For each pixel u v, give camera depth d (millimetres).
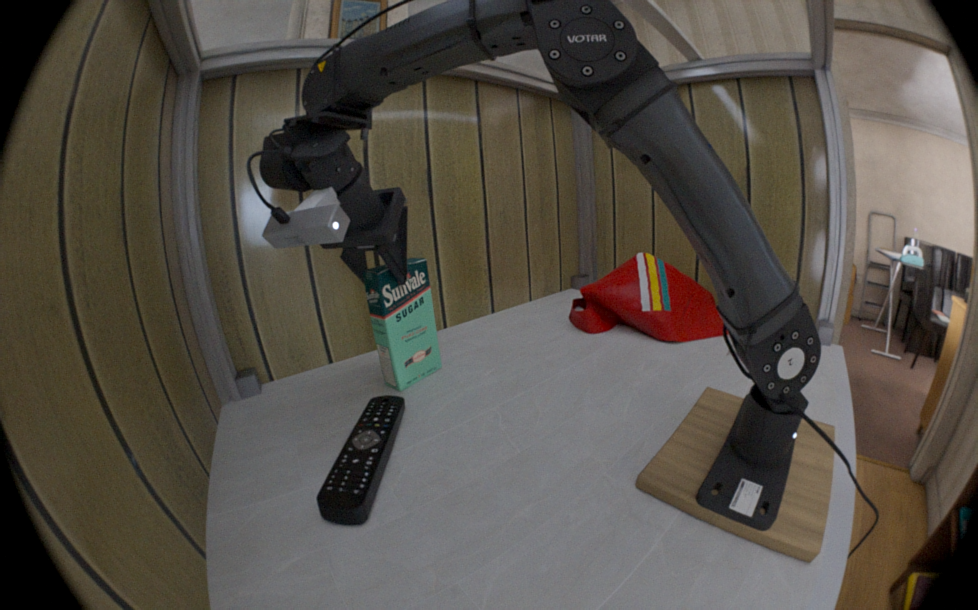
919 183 1050
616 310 575
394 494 253
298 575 151
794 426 176
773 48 752
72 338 62
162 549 78
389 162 532
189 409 242
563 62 157
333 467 257
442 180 607
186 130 267
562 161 808
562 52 155
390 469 286
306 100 244
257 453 284
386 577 167
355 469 256
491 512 234
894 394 921
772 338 172
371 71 212
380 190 356
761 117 449
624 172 767
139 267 179
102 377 91
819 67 272
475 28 179
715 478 200
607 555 179
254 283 420
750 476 188
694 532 178
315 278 488
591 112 175
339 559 176
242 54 291
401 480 272
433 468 289
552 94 726
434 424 361
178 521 120
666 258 734
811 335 159
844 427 211
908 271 1379
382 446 293
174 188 277
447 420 369
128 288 153
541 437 328
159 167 224
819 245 421
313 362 505
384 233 322
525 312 739
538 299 831
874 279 1891
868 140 1545
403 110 524
